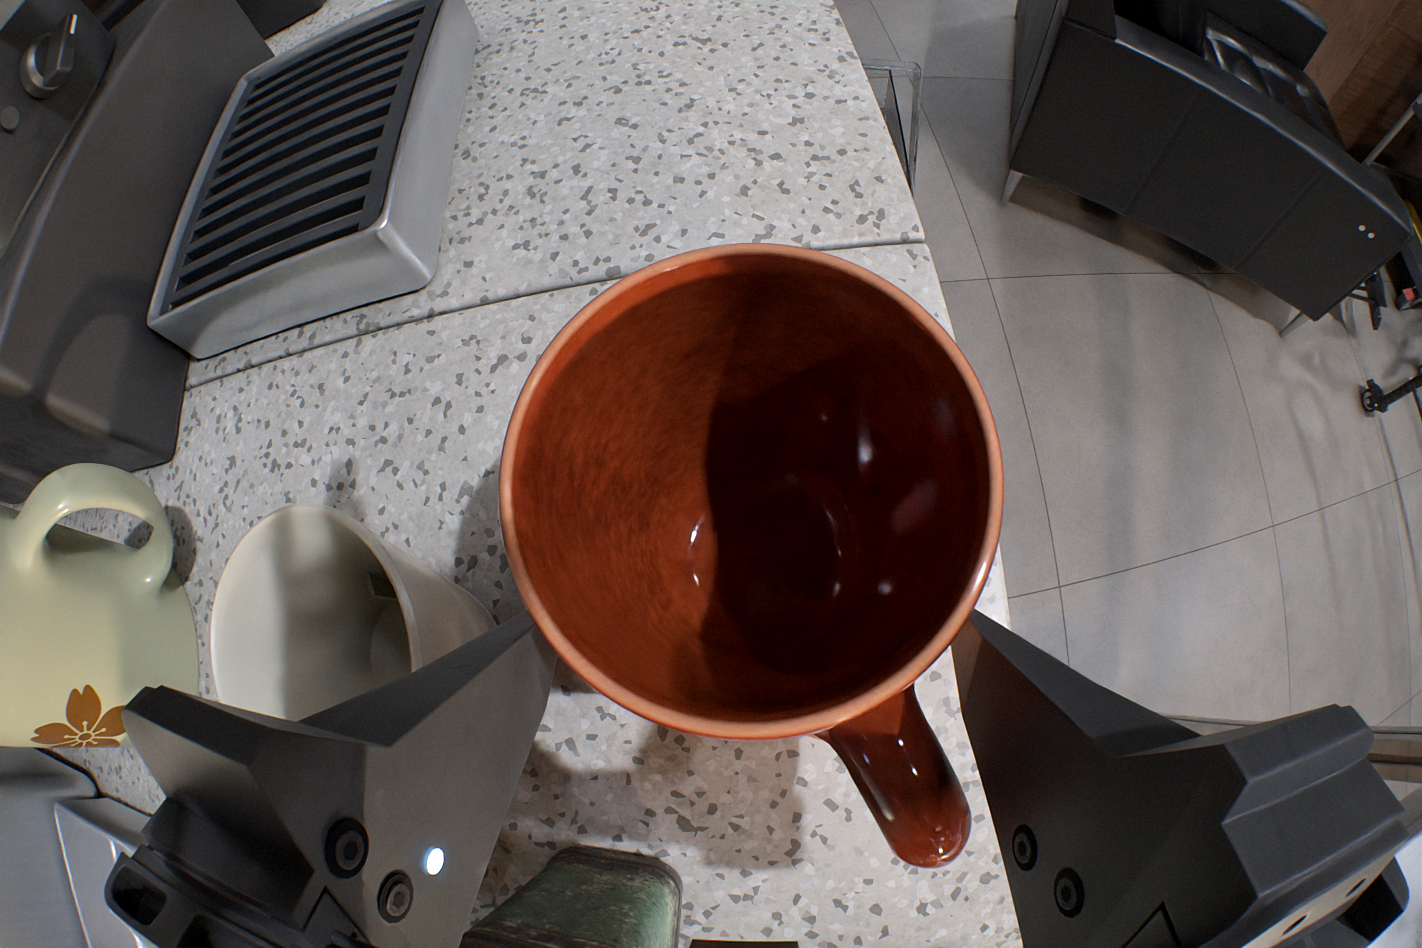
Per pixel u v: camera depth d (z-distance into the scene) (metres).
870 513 0.181
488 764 0.093
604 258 0.238
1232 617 0.958
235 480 0.230
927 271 0.224
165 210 0.221
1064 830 0.070
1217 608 0.969
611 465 0.154
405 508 0.218
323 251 0.202
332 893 0.052
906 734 0.104
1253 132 0.689
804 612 0.189
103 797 0.192
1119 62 0.743
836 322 0.127
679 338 0.137
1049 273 1.192
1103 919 0.055
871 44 1.414
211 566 0.221
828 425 0.173
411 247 0.221
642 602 0.166
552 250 0.241
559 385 0.116
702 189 0.242
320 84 0.243
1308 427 1.033
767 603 0.191
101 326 0.183
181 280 0.221
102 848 0.168
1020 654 0.095
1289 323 1.051
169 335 0.221
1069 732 0.073
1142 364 1.120
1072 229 1.217
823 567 0.193
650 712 0.094
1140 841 0.053
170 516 0.230
